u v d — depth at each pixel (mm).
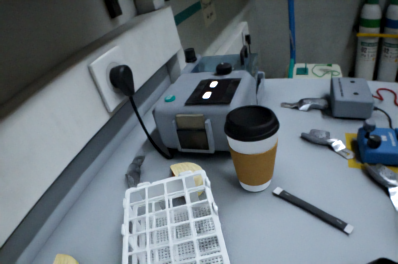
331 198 313
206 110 371
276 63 1968
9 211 288
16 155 287
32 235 378
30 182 309
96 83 379
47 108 315
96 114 396
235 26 1248
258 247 299
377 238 258
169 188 339
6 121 268
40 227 390
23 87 341
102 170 495
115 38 403
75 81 347
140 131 556
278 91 525
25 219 364
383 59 1453
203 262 304
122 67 384
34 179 314
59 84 324
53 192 405
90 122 387
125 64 423
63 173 418
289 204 326
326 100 441
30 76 347
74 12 390
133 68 459
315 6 1520
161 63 541
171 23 553
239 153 306
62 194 422
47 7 343
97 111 396
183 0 719
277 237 300
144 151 498
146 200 313
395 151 299
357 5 1385
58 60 385
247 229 320
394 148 302
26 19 319
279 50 1878
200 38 865
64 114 341
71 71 337
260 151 294
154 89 625
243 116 299
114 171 481
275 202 335
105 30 464
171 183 334
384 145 311
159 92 648
